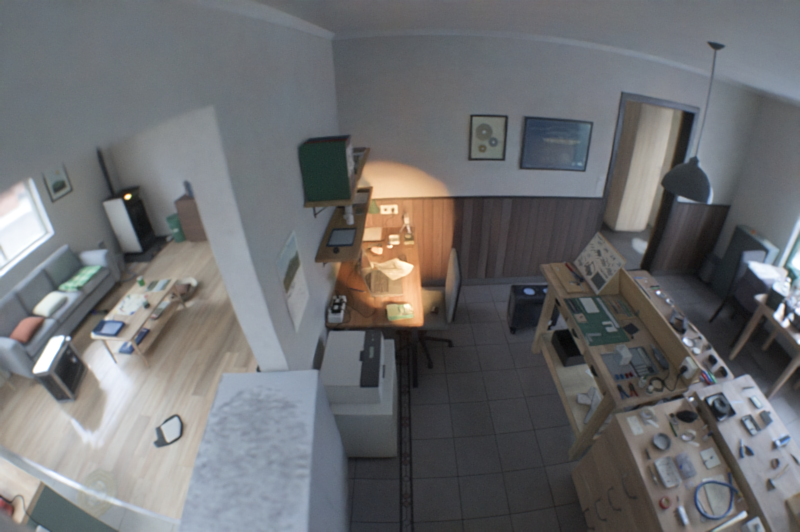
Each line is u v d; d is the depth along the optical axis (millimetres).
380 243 3078
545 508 1716
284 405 1294
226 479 997
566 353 2487
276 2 1010
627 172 4199
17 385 2245
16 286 2498
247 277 1194
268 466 1059
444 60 2503
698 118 2601
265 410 1268
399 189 3142
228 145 967
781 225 2365
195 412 2354
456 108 2729
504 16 1567
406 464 2064
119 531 1308
